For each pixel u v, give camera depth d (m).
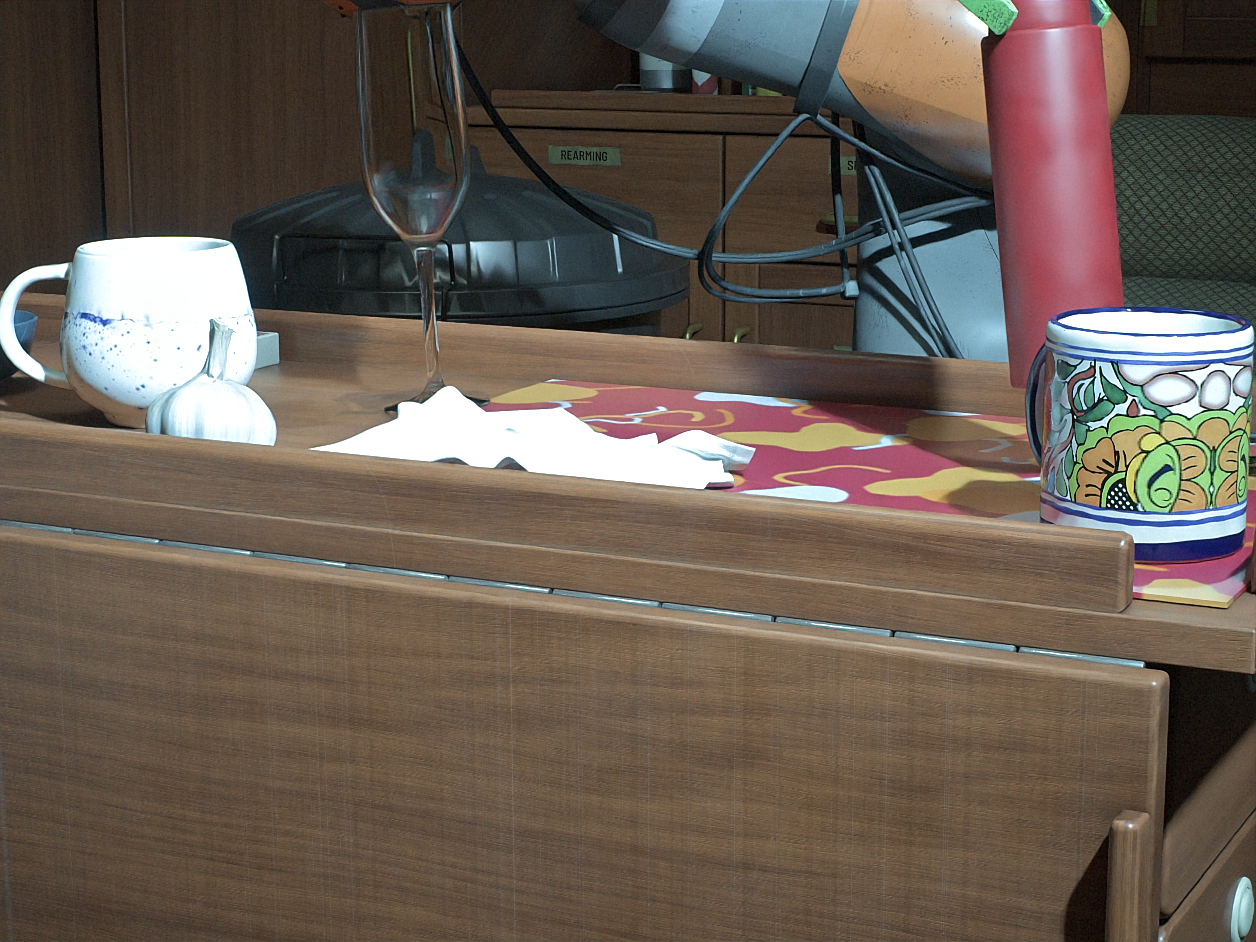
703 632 1.003
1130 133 2.690
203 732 1.130
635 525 1.033
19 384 1.462
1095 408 1.003
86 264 1.303
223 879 1.140
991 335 1.689
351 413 1.364
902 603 0.983
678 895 1.031
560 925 1.061
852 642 0.976
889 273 1.738
